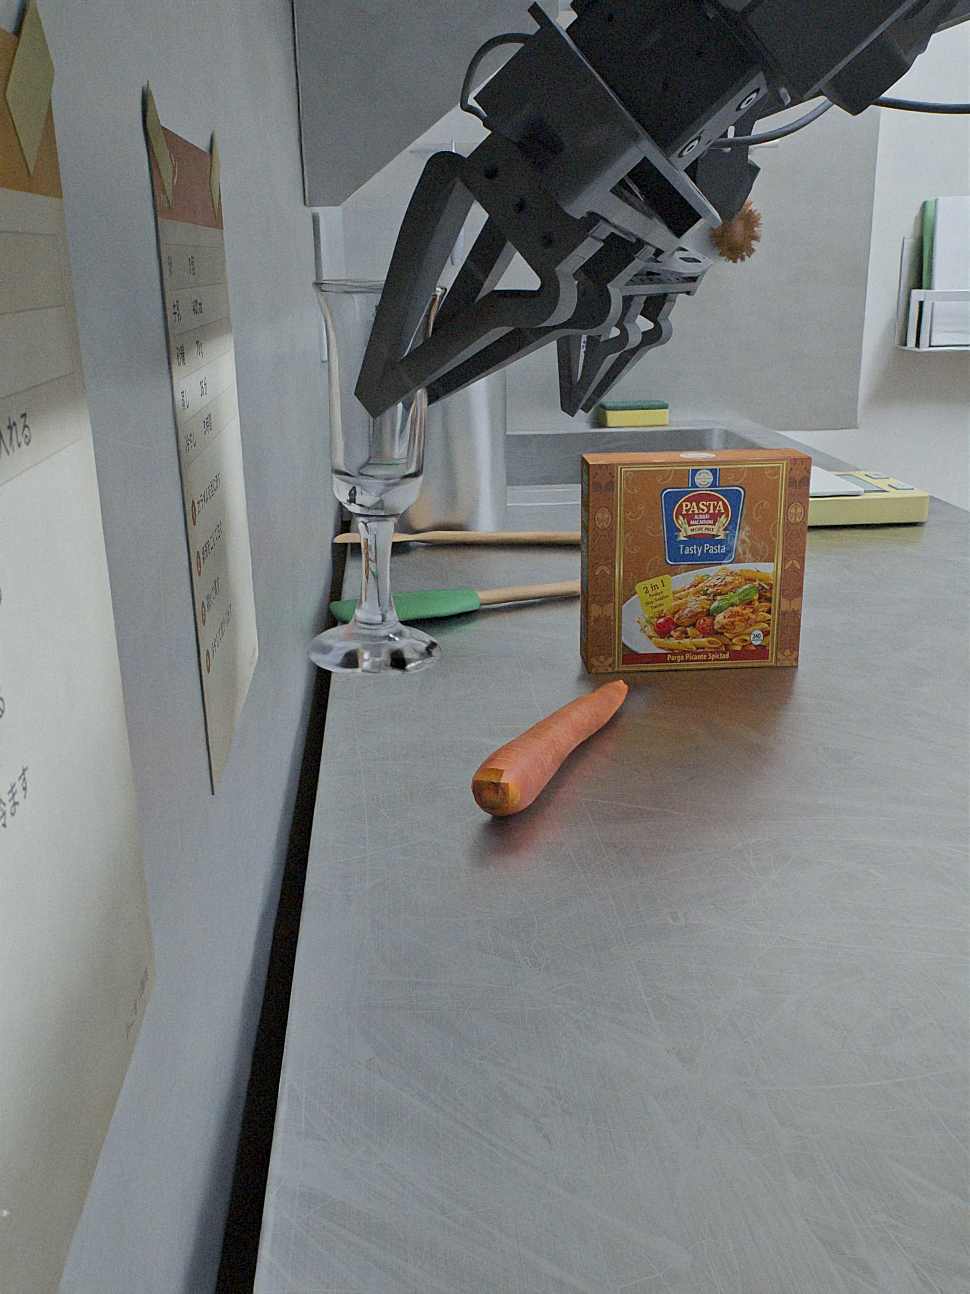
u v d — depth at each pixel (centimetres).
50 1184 17.8
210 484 36.3
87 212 22.9
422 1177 32.7
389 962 42.8
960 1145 33.5
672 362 178.6
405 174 167.5
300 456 73.2
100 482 23.0
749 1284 29.1
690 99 32.3
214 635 35.8
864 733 62.2
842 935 43.9
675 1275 29.4
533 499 124.0
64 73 21.6
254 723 45.1
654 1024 39.0
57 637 19.4
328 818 53.9
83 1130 19.7
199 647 33.1
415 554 101.9
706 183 68.3
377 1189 32.3
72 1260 19.0
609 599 70.5
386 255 170.7
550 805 54.7
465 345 33.4
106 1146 21.4
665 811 53.9
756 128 169.3
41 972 17.8
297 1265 29.9
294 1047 38.2
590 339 78.0
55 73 21.0
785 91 32.3
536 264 31.6
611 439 172.0
